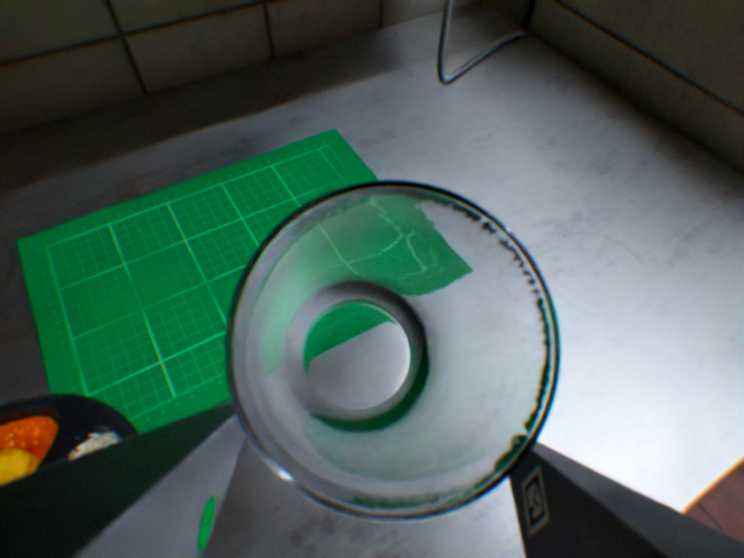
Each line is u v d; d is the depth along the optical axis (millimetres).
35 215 416
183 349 343
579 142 496
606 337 362
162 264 386
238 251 396
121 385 326
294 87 538
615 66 577
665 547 71
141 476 73
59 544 52
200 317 359
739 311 379
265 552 273
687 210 443
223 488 116
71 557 50
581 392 335
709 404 333
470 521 285
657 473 305
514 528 284
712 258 410
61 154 462
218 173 450
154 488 70
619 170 473
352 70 562
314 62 569
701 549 72
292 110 513
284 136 488
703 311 378
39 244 395
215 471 106
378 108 520
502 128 506
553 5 615
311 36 581
